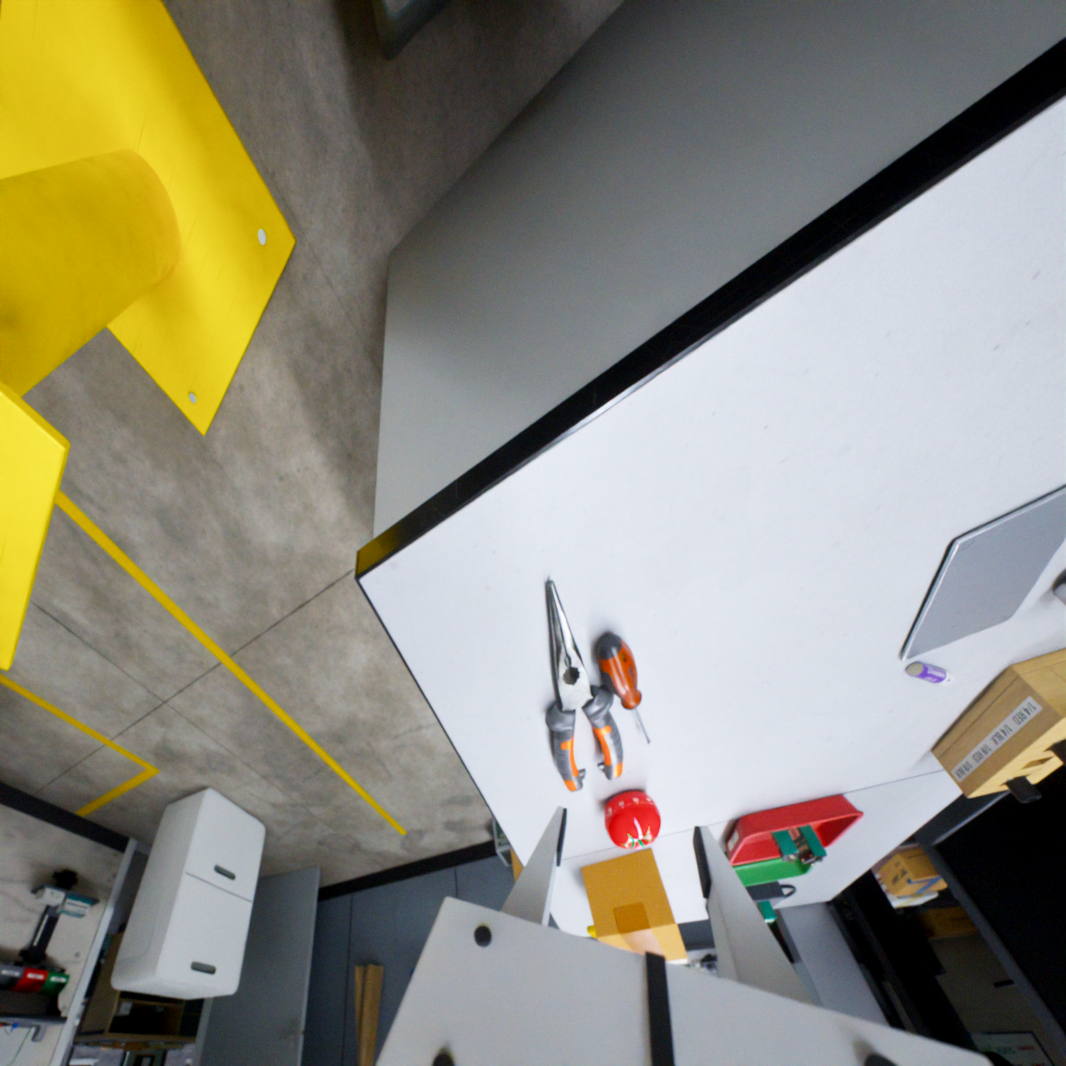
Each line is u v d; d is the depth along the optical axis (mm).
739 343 180
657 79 360
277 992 2804
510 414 251
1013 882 621
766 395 195
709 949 2027
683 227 233
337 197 728
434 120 670
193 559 1243
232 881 2253
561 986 105
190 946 1930
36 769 2094
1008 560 257
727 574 267
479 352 319
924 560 261
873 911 771
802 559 259
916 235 157
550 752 418
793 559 259
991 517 241
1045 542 248
